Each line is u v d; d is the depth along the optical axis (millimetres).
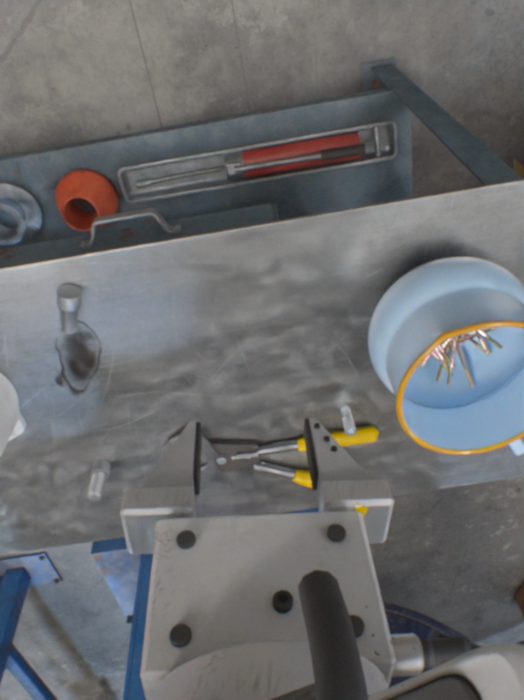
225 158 1266
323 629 89
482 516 2476
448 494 2379
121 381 865
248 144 1299
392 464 1006
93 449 941
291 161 1228
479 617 2949
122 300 786
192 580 176
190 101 1447
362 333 842
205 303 797
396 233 754
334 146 1258
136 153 1295
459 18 1378
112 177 1322
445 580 2737
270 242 750
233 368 864
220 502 1035
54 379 855
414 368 652
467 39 1405
